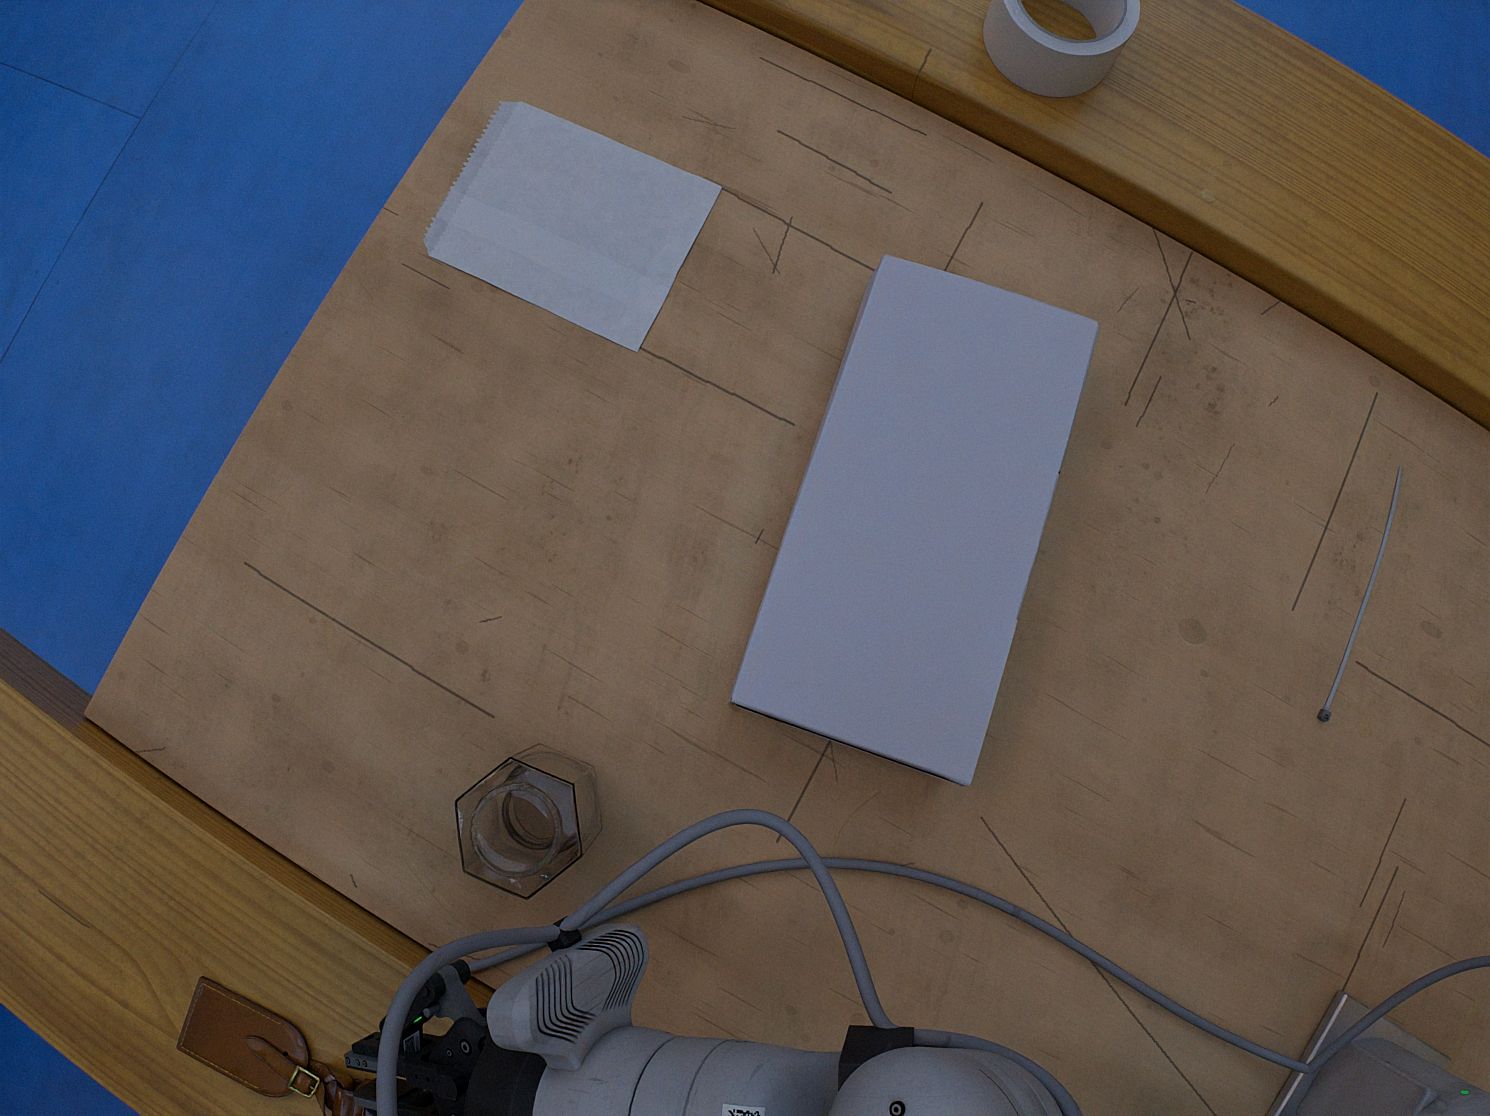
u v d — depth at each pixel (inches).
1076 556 23.29
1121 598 23.12
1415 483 23.44
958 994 21.80
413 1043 17.09
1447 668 22.71
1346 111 23.80
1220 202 23.40
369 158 51.96
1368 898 21.90
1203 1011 21.60
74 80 53.32
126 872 21.28
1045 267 24.42
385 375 24.22
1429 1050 20.87
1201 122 23.75
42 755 21.71
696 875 22.30
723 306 24.37
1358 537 23.26
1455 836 22.07
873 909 22.13
